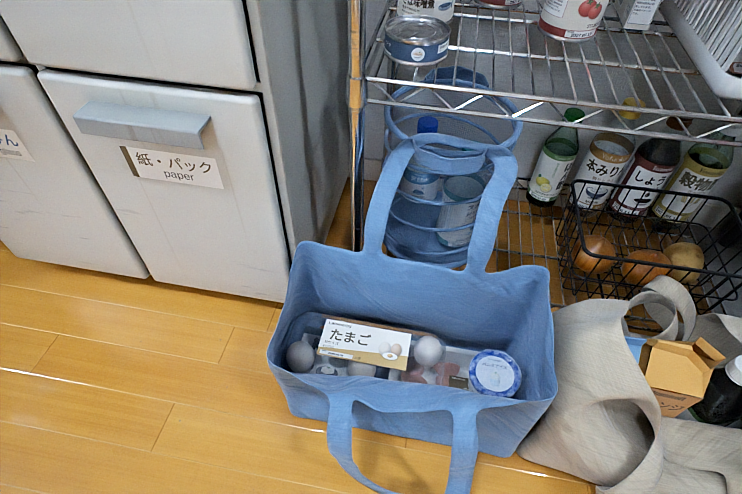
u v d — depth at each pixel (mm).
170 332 779
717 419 553
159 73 473
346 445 496
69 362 737
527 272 588
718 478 530
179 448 651
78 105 526
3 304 809
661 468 511
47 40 468
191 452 647
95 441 654
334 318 703
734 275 625
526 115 878
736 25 461
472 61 819
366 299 666
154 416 681
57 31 458
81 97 516
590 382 509
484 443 639
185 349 758
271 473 631
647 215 784
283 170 571
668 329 589
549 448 586
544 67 803
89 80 499
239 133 513
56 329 777
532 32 763
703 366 509
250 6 422
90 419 675
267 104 501
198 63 455
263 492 615
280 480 626
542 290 602
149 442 655
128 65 472
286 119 547
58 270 864
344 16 759
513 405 523
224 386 716
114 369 730
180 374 727
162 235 689
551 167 810
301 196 666
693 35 537
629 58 766
